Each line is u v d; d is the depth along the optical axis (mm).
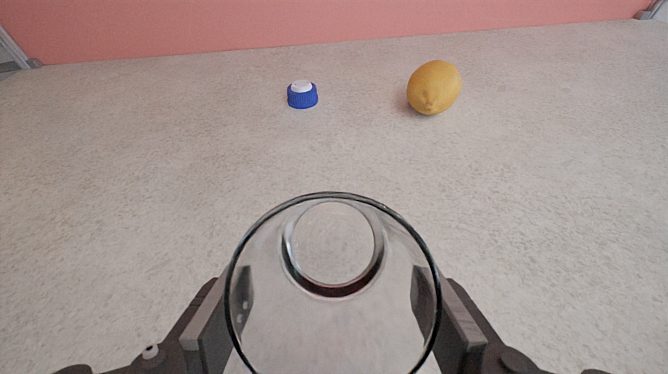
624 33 597
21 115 449
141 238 259
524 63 507
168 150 359
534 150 326
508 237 241
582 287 207
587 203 265
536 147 329
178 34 599
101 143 378
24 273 237
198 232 261
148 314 207
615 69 472
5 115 451
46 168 343
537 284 210
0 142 392
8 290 227
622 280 209
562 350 178
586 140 335
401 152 334
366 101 430
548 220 252
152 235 261
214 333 75
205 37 609
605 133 343
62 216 283
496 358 61
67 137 394
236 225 265
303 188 297
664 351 175
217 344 77
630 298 200
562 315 194
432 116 390
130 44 604
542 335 185
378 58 557
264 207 280
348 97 443
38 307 215
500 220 255
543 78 460
